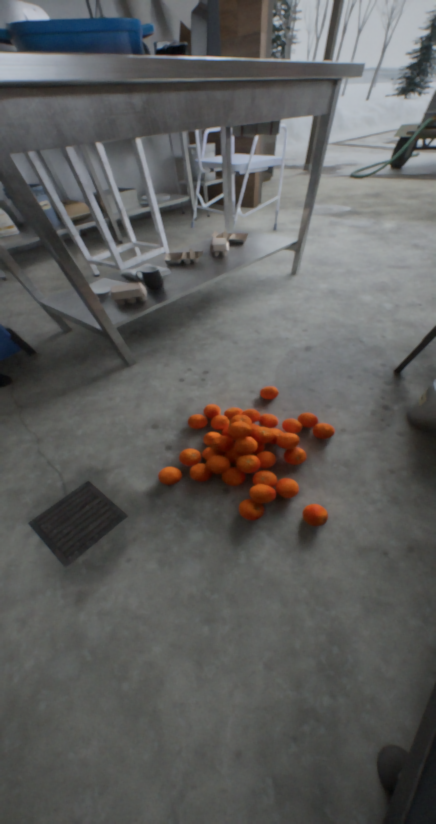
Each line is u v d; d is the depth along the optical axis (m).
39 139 0.525
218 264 1.284
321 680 0.479
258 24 1.755
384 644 0.505
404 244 1.844
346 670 0.485
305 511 0.634
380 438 0.810
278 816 0.390
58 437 0.884
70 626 0.550
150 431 0.879
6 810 0.406
